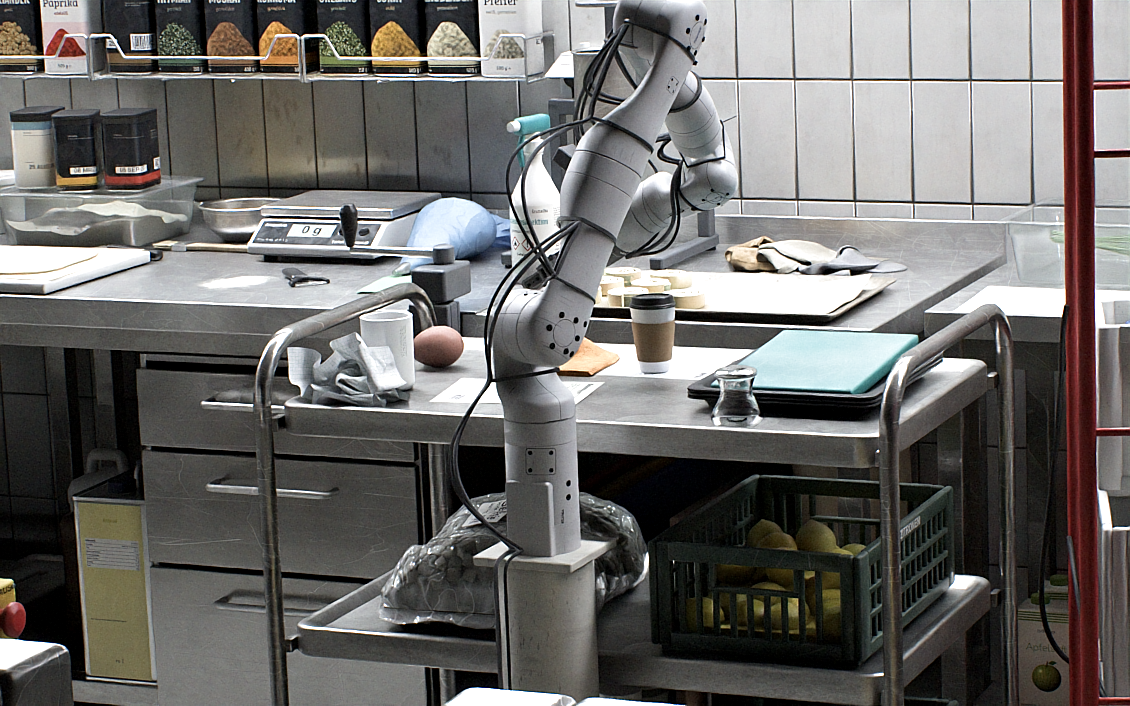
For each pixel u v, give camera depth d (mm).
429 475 4821
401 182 5756
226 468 5173
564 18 5563
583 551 4052
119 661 5358
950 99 5307
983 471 5329
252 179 5881
